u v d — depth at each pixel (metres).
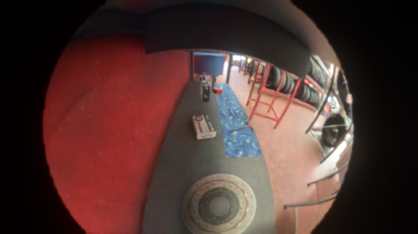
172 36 0.148
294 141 0.714
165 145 0.480
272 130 0.846
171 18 0.110
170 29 0.133
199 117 0.579
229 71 1.125
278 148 0.672
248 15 0.085
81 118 0.081
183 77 0.934
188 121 0.622
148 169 0.361
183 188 0.327
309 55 0.081
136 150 0.286
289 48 0.109
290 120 1.002
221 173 0.377
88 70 0.070
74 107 0.059
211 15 0.105
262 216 0.201
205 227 0.197
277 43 0.116
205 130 0.501
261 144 0.719
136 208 0.213
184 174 0.373
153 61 0.323
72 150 0.053
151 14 0.091
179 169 0.389
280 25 0.068
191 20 0.118
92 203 0.055
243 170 0.380
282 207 0.293
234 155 0.441
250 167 0.388
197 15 0.107
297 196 0.298
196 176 0.368
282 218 0.224
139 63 0.239
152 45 0.160
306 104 1.373
